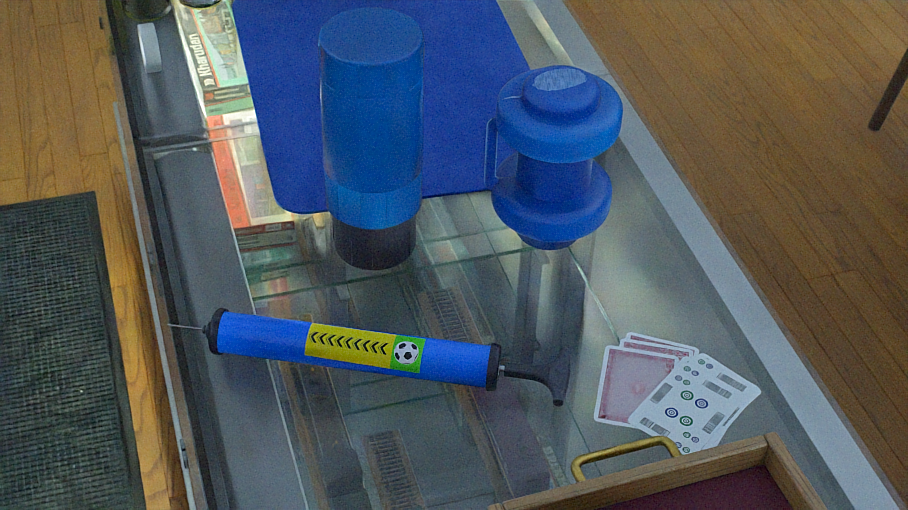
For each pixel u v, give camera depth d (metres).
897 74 2.892
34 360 2.408
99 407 2.331
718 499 1.027
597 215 1.208
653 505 1.021
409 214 1.183
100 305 2.515
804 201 2.804
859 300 2.588
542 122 1.143
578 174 1.191
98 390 2.358
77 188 2.771
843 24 3.314
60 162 2.832
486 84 1.434
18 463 2.235
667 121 2.998
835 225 2.750
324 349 1.105
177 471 2.238
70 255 2.612
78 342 2.441
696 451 1.032
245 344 1.112
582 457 1.034
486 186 1.233
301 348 1.107
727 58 3.190
